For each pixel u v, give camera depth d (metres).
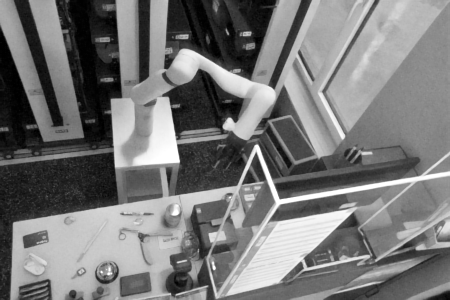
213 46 2.968
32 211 2.434
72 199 2.517
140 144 1.969
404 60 1.808
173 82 1.471
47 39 1.965
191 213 1.690
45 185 2.542
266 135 2.705
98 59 2.419
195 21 3.292
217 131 3.015
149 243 1.587
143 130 1.956
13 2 1.769
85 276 1.479
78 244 1.541
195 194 1.745
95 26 2.161
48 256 1.499
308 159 2.503
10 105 2.623
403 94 1.838
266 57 2.476
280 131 2.593
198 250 1.544
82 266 1.498
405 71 1.810
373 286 2.023
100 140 2.742
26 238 1.523
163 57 2.252
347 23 2.399
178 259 1.401
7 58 2.892
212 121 3.065
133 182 2.375
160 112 2.105
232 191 1.784
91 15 2.205
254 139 2.779
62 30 2.156
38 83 2.185
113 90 2.729
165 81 1.494
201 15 3.349
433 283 1.824
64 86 2.250
